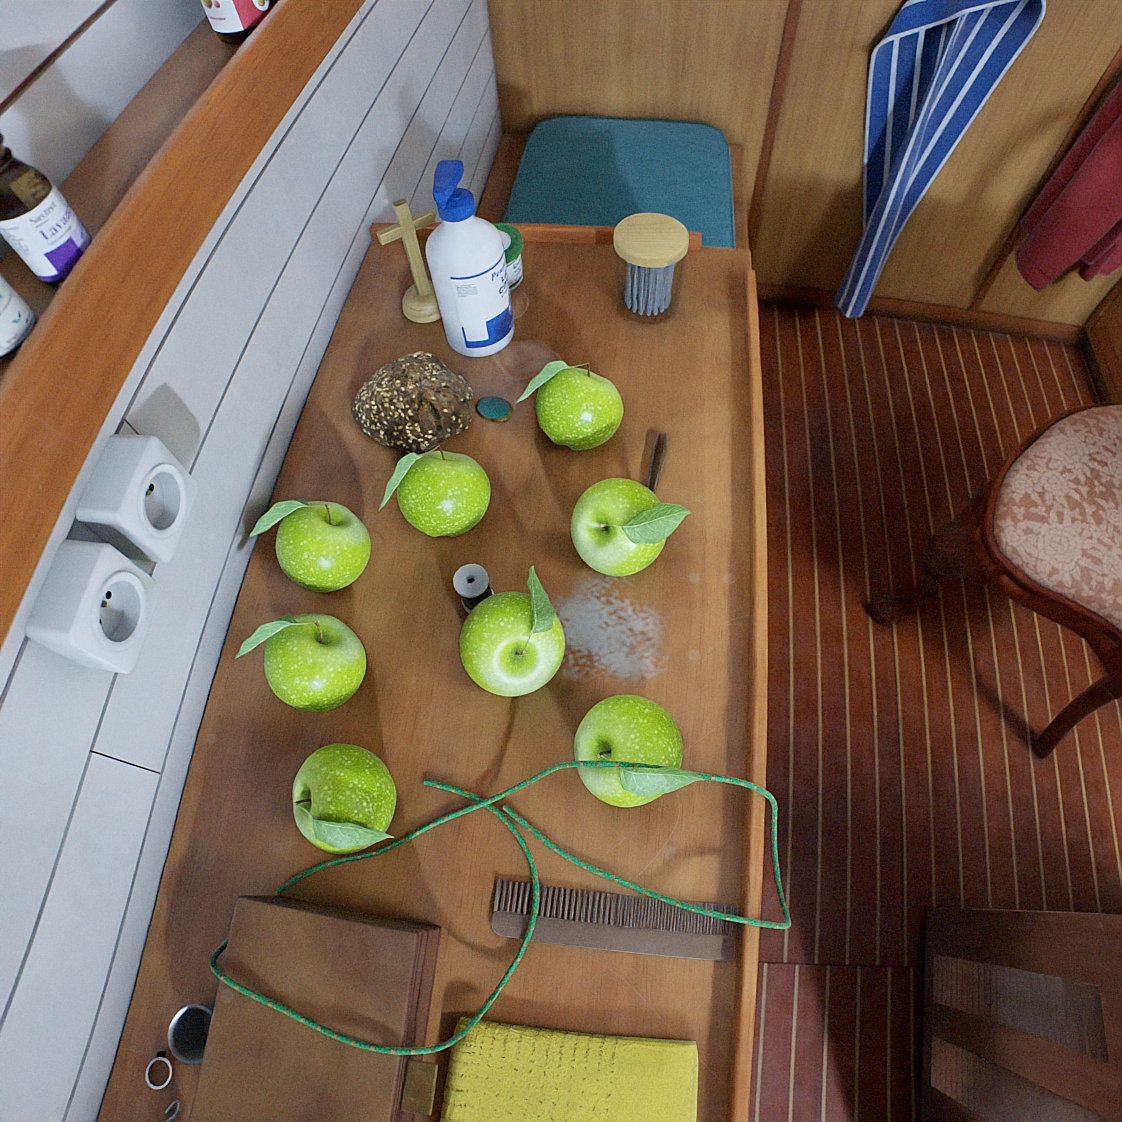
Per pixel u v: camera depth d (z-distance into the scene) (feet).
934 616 4.456
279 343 2.046
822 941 3.596
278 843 1.627
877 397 5.296
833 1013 3.414
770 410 5.256
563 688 1.794
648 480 2.037
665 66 4.037
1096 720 4.068
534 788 1.681
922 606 4.492
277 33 1.167
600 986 1.467
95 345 0.860
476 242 1.933
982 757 4.015
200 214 1.048
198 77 1.260
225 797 1.679
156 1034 1.415
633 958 1.493
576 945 1.499
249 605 1.926
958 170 4.354
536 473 2.092
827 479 4.963
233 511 1.893
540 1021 1.434
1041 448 3.325
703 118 4.341
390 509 2.053
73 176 1.116
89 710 1.341
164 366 1.509
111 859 1.408
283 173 1.903
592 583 1.925
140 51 1.249
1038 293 5.170
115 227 0.864
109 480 1.296
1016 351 5.515
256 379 1.939
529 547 1.981
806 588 4.584
